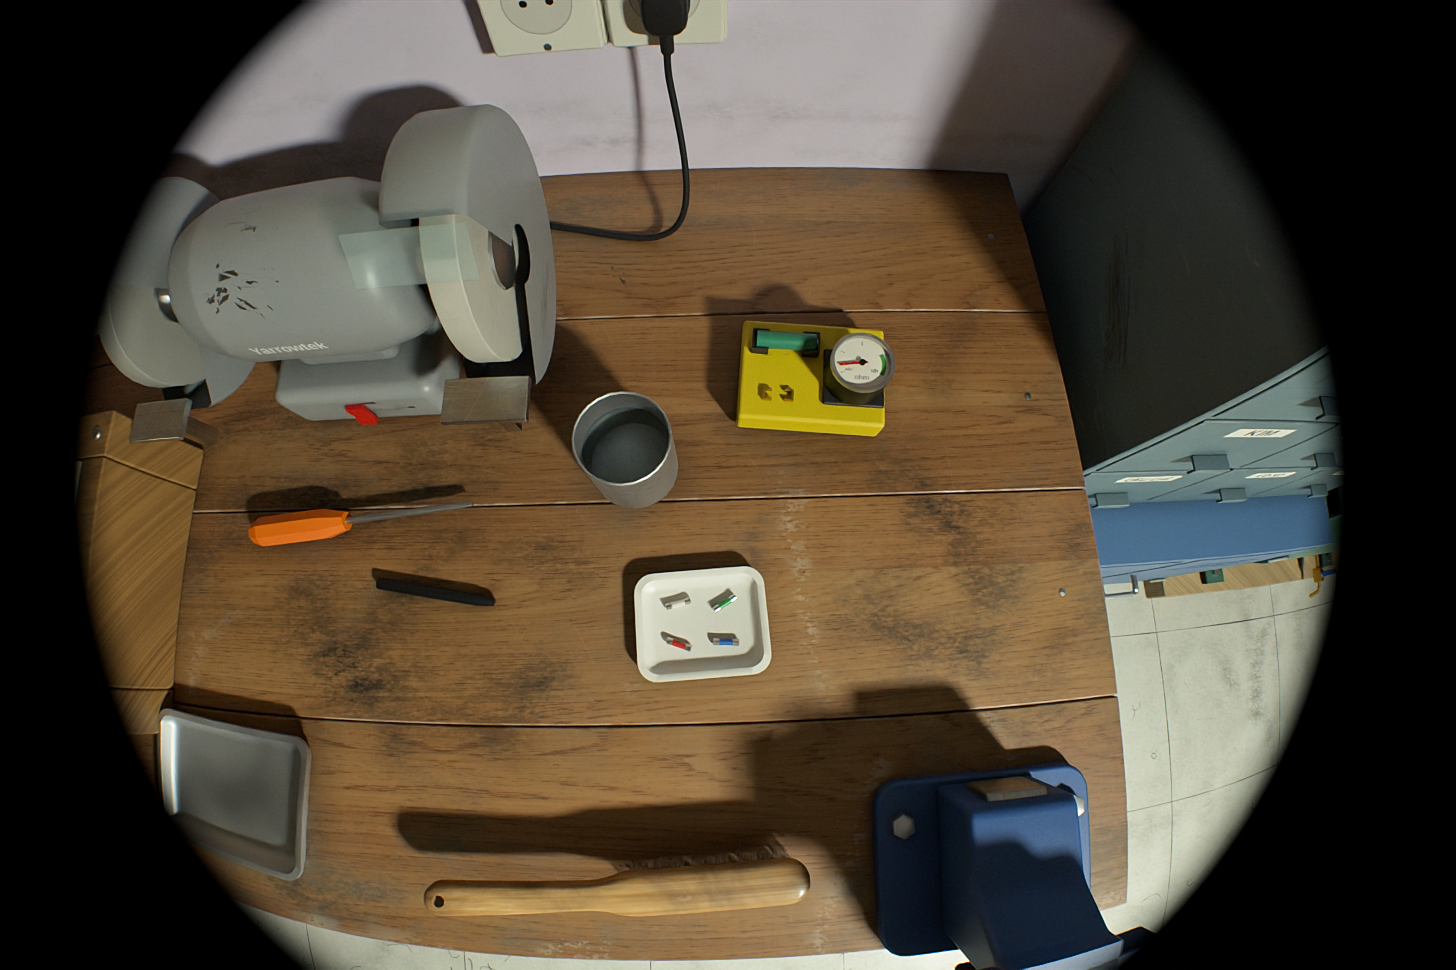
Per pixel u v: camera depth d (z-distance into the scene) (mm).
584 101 460
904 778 391
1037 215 560
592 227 523
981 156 524
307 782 379
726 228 522
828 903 374
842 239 518
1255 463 497
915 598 431
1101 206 457
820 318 496
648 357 487
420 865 380
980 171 544
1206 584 1105
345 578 437
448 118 291
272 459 464
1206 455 463
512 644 423
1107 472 523
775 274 508
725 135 504
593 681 416
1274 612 1189
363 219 318
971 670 416
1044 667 416
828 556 440
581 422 397
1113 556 657
